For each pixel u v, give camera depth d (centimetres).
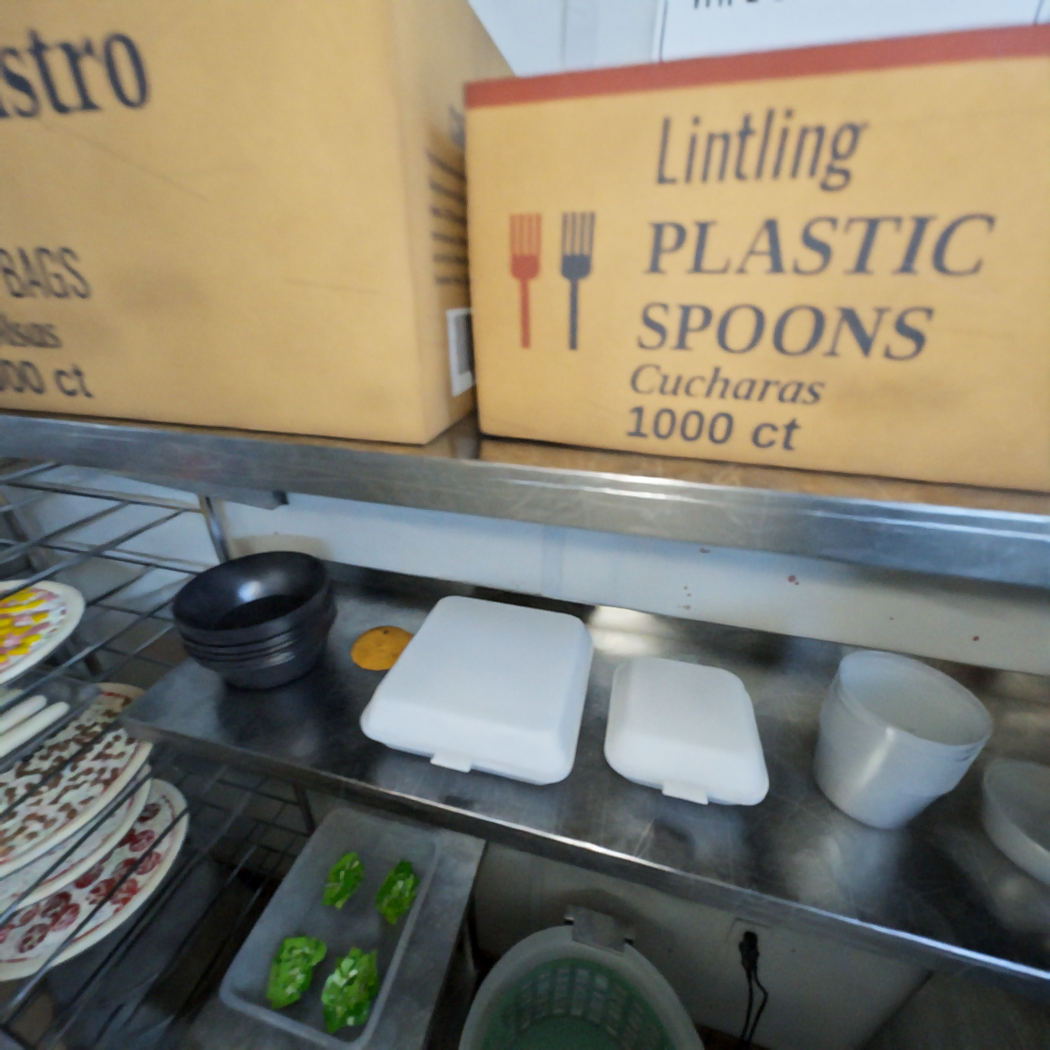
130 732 60.1
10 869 66.9
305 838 136.0
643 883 45.8
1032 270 22.4
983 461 26.2
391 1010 80.6
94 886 88.8
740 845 45.7
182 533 91.5
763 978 107.1
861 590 61.8
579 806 49.0
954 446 26.3
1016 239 22.2
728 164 23.9
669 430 30.4
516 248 28.4
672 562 67.1
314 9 23.6
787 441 28.7
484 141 26.5
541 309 29.6
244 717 58.8
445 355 34.5
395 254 27.8
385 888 91.6
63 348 36.8
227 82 26.0
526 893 117.6
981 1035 77.1
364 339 30.6
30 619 73.7
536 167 26.3
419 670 55.3
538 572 73.9
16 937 82.0
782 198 23.9
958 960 39.1
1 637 69.2
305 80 25.0
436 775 52.0
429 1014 80.2
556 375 31.1
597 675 65.4
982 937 39.4
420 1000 81.7
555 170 26.1
